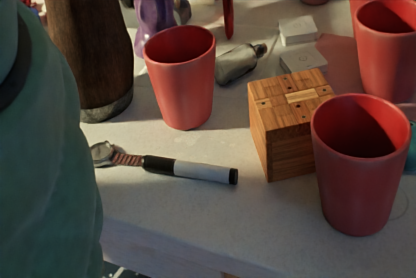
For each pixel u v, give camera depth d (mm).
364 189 526
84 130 794
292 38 912
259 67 874
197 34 780
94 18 736
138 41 946
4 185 377
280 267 553
